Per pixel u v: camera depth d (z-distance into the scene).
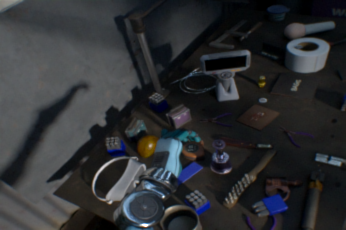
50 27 0.971
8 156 1.013
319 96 1.264
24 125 1.021
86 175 1.143
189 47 1.746
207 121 1.245
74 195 1.088
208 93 1.369
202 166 1.101
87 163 1.182
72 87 1.135
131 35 1.302
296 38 1.531
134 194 0.509
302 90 1.291
